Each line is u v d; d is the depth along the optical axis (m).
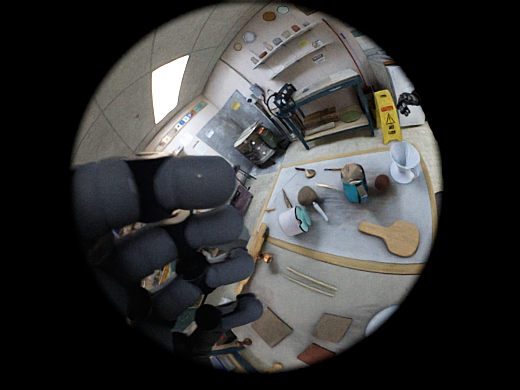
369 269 0.173
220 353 0.341
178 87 1.194
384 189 0.225
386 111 0.580
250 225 1.928
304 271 0.317
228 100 2.237
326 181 0.453
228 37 0.797
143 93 0.641
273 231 0.521
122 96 0.389
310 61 0.982
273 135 2.137
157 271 1.492
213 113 2.478
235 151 2.821
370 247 0.207
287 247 0.424
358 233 0.259
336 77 0.810
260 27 0.650
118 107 0.428
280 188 0.650
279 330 0.199
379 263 0.159
